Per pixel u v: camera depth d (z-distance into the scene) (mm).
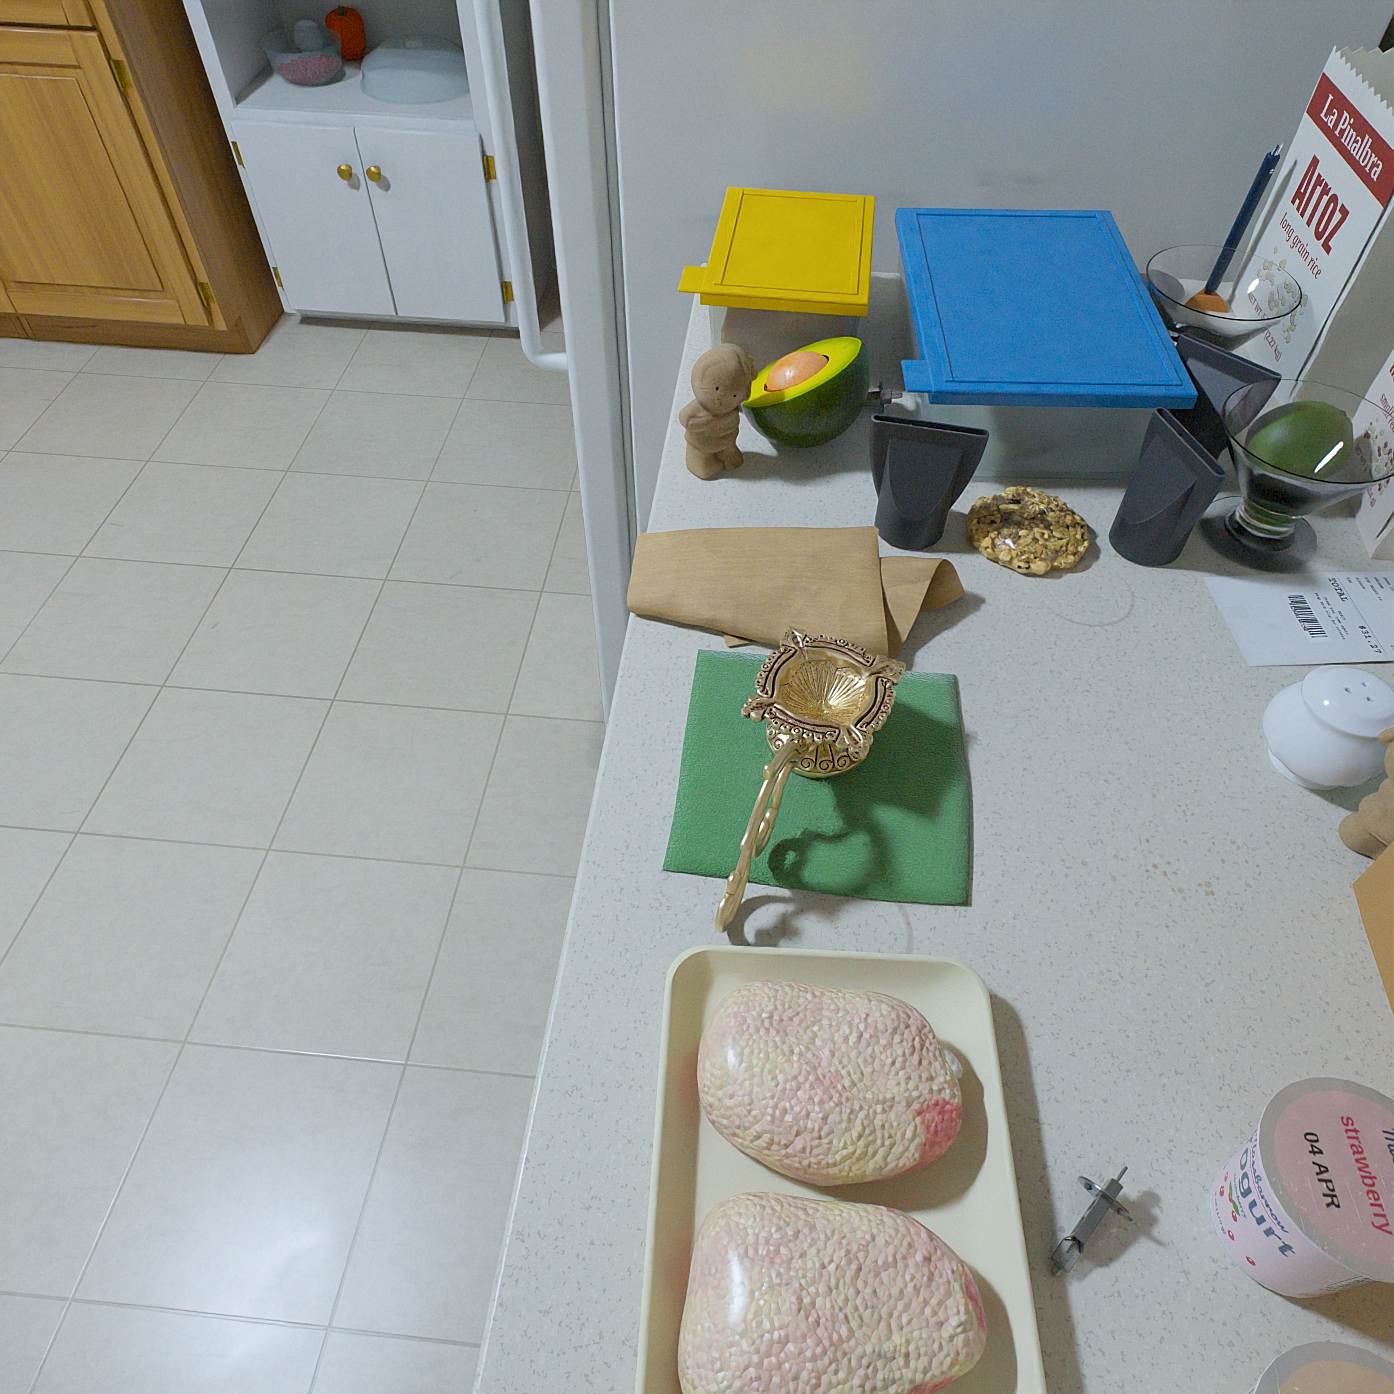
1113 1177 447
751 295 772
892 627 644
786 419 731
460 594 1967
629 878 541
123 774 1692
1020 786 580
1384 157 691
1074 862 548
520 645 1882
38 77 1980
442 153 2177
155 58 2043
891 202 966
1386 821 528
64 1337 1186
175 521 2099
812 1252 391
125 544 2053
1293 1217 369
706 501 740
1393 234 698
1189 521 657
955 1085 442
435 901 1544
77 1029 1417
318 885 1561
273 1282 1221
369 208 2282
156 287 2289
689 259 1027
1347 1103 395
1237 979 506
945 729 603
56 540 2059
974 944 517
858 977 494
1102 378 700
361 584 1983
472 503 2141
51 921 1521
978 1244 425
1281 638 653
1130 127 899
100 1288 1217
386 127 2164
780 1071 434
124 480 2182
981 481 756
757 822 499
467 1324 1193
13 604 1943
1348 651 645
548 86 921
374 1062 1388
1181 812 569
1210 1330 411
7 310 2371
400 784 1681
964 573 692
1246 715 614
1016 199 953
